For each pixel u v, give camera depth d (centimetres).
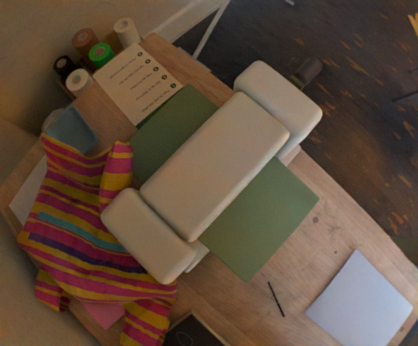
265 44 147.1
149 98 48.2
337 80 141.3
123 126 47.2
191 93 41.5
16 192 45.1
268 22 151.0
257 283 41.0
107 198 29.7
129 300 36.6
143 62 50.0
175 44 144.8
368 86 140.4
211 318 39.9
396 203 125.3
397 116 136.1
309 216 43.0
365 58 144.9
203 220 27.3
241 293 40.7
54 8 74.6
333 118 136.3
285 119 29.5
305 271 41.1
